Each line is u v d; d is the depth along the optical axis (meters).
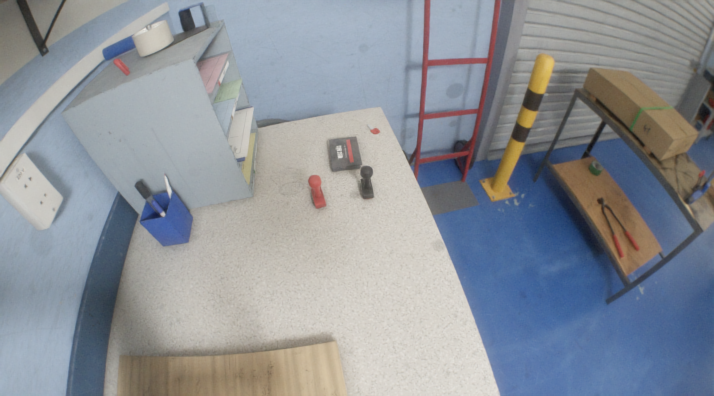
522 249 1.346
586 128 1.757
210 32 0.485
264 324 0.452
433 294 0.465
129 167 0.508
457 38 1.229
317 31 1.123
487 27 1.190
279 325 0.450
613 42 1.165
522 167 1.737
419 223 0.566
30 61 0.294
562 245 1.320
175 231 0.538
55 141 0.383
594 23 1.081
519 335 1.057
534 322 1.082
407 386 0.368
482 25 1.180
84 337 0.353
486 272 1.292
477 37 1.231
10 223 0.256
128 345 0.415
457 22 1.163
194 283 0.509
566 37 1.153
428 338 0.415
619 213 1.161
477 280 1.272
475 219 1.507
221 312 0.468
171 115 0.450
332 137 0.771
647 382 0.691
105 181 0.543
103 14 0.508
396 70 1.333
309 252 0.543
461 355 0.389
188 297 0.489
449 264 0.500
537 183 1.633
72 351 0.315
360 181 0.655
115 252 0.519
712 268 0.897
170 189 0.537
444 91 1.467
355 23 1.121
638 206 1.392
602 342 0.922
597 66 1.319
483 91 1.240
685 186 0.635
